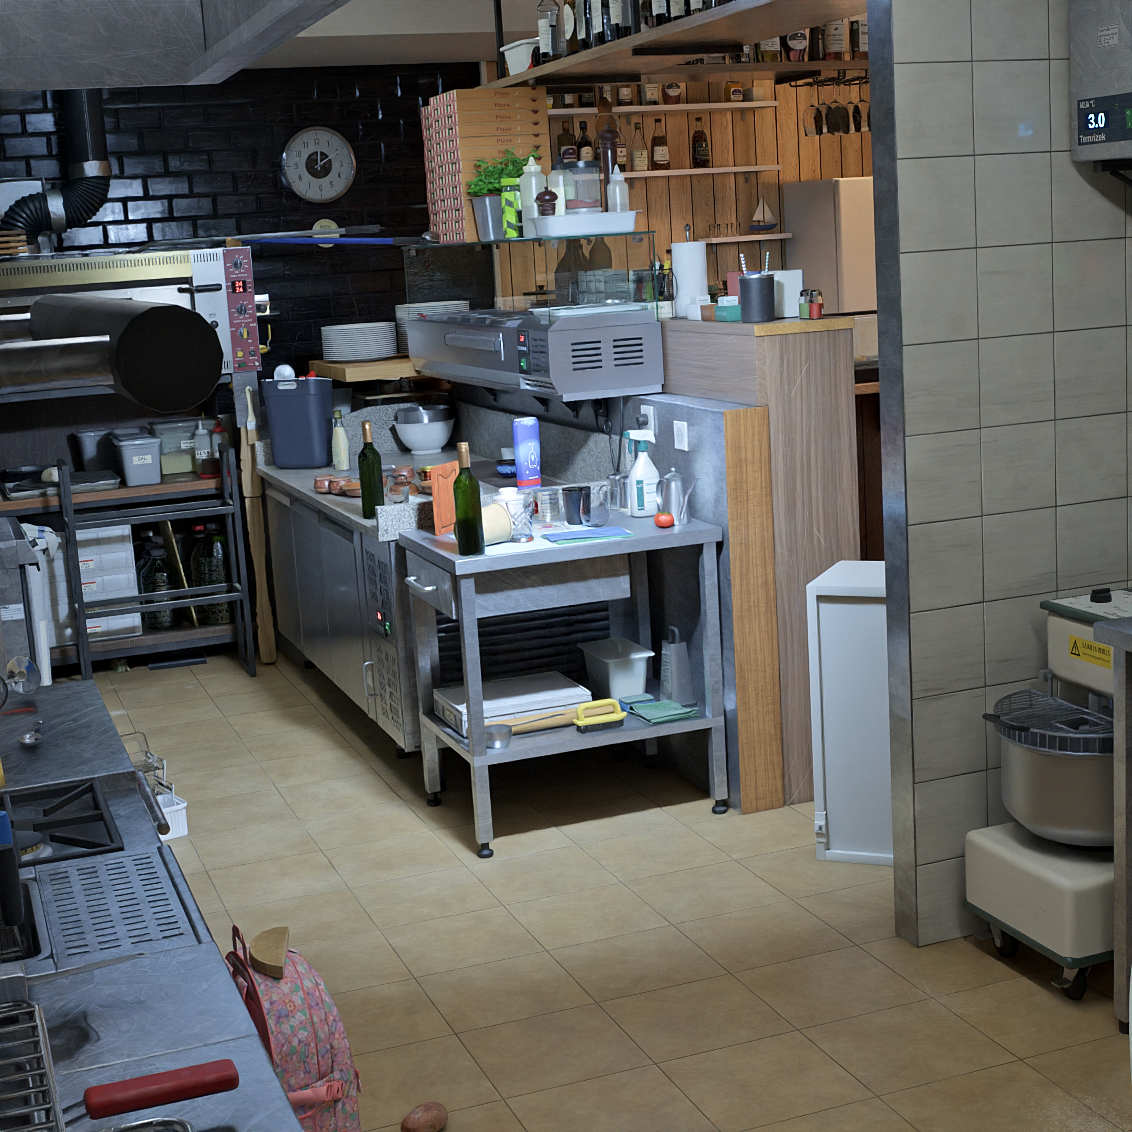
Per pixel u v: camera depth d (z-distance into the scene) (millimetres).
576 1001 3984
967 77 3845
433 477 5155
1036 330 4007
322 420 6951
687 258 5499
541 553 4849
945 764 4101
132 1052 1827
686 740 5500
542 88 6112
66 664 7699
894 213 3844
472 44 7603
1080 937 3719
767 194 8976
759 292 5053
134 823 2668
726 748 5218
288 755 6086
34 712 3262
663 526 5058
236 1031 1863
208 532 7481
